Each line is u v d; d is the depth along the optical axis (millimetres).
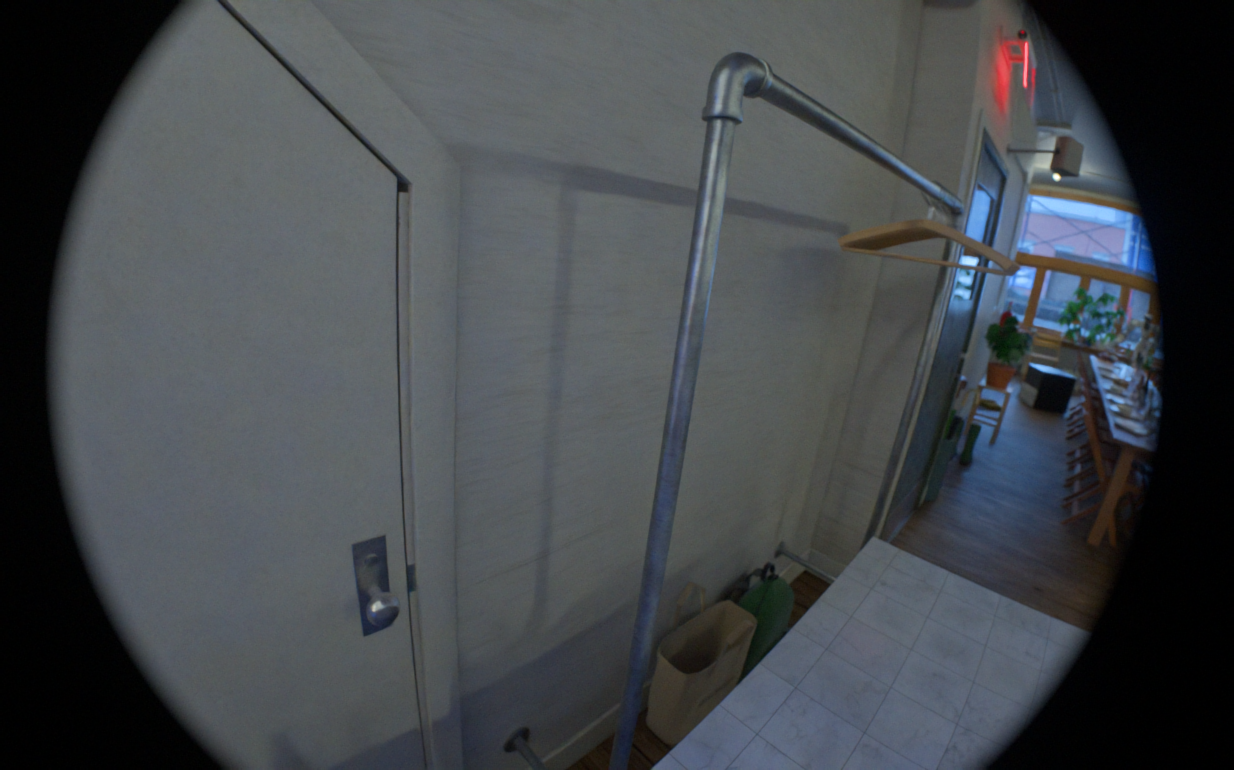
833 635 903
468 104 662
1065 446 4406
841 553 2248
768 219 1274
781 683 788
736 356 1351
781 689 776
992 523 2913
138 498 502
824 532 2304
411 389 712
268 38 468
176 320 494
